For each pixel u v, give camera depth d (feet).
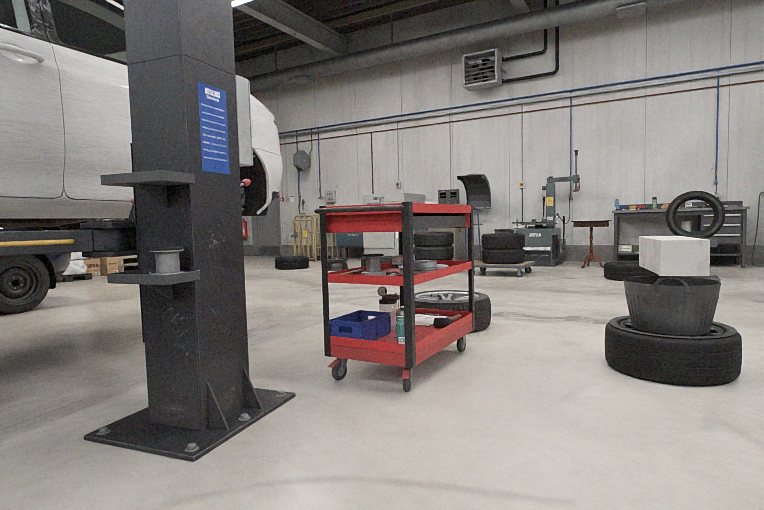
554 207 28.287
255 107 11.548
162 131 6.039
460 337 9.190
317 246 37.299
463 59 29.648
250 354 10.004
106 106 7.704
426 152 33.151
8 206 6.522
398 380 8.125
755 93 24.195
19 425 6.655
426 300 11.496
